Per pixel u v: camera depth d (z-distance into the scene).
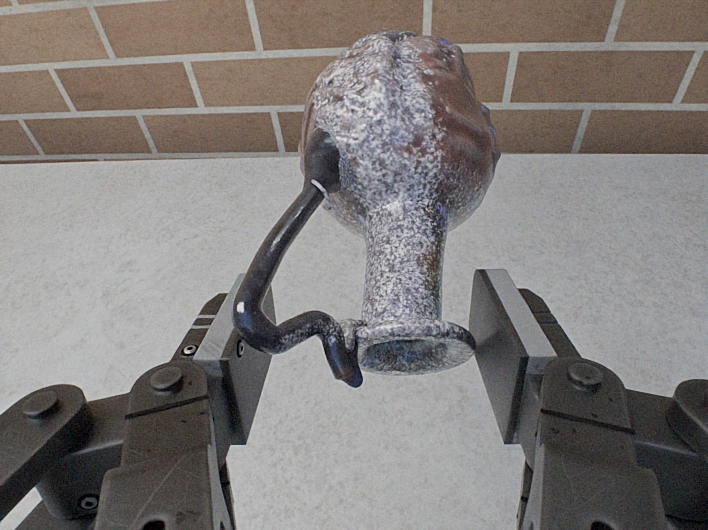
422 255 0.112
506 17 0.568
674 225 0.498
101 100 0.732
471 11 0.569
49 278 0.520
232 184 0.619
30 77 0.714
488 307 0.098
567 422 0.062
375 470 0.344
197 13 0.612
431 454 0.348
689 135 0.651
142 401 0.069
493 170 0.134
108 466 0.069
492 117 0.673
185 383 0.072
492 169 0.133
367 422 0.371
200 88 0.696
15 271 0.533
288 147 0.758
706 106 0.616
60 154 0.829
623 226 0.503
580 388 0.068
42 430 0.064
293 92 0.683
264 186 0.609
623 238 0.490
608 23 0.557
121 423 0.072
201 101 0.713
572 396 0.067
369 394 0.388
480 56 0.609
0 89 0.738
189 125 0.749
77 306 0.485
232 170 0.643
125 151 0.806
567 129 0.671
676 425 0.065
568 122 0.663
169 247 0.540
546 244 0.493
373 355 0.115
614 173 0.570
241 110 0.716
